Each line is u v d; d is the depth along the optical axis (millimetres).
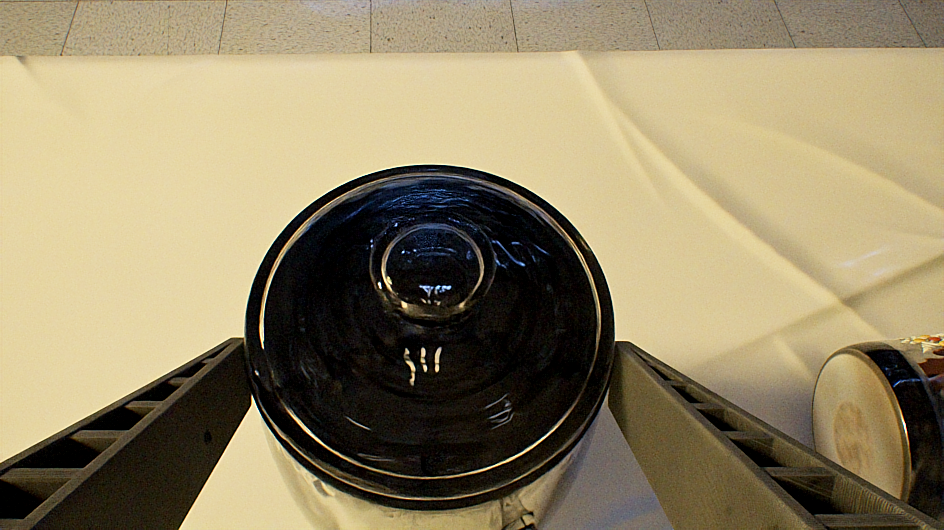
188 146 315
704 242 310
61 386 260
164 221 299
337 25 1448
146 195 304
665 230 312
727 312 293
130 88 323
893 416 209
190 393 111
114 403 104
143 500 94
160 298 282
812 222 319
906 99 347
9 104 316
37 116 315
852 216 322
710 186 323
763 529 81
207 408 120
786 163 331
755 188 325
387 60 339
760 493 82
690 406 109
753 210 320
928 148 339
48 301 278
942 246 315
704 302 295
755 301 297
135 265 288
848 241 315
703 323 290
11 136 310
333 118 325
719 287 299
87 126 315
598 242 307
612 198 318
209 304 281
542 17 1497
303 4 1475
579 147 328
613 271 300
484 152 324
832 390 246
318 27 1442
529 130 329
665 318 290
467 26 1469
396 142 322
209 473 122
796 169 331
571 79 340
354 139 322
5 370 262
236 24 1432
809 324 292
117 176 307
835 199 325
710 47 1479
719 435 97
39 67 324
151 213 300
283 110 324
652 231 312
